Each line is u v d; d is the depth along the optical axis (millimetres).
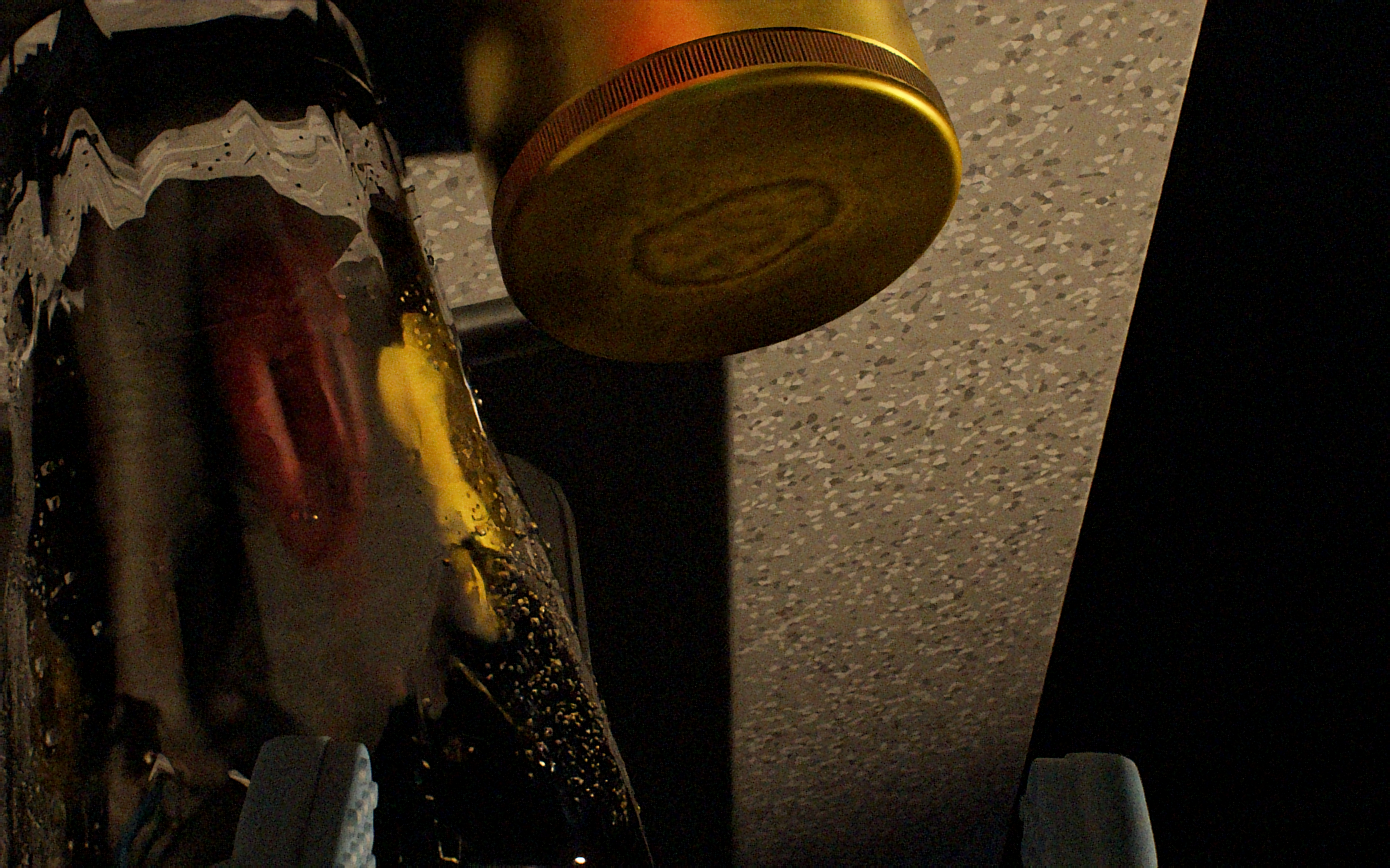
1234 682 3226
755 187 390
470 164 451
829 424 561
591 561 583
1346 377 2596
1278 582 2993
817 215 401
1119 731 3271
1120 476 2659
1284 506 2820
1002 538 631
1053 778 254
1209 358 2490
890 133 387
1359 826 3520
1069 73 473
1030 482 609
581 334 413
